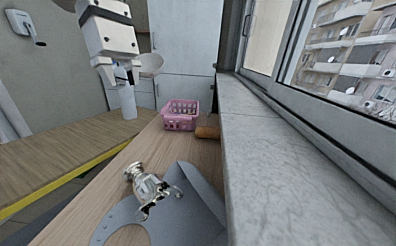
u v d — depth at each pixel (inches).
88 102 57.01
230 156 8.25
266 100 18.96
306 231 4.79
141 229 9.56
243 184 6.45
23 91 36.93
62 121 47.57
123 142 27.13
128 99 33.43
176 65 51.62
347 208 5.63
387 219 5.31
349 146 7.82
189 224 9.94
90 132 29.04
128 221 9.91
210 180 13.69
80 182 48.03
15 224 35.70
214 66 50.12
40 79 40.32
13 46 34.28
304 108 11.83
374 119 6.93
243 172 7.13
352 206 5.72
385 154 6.22
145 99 62.71
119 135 28.57
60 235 9.02
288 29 15.80
